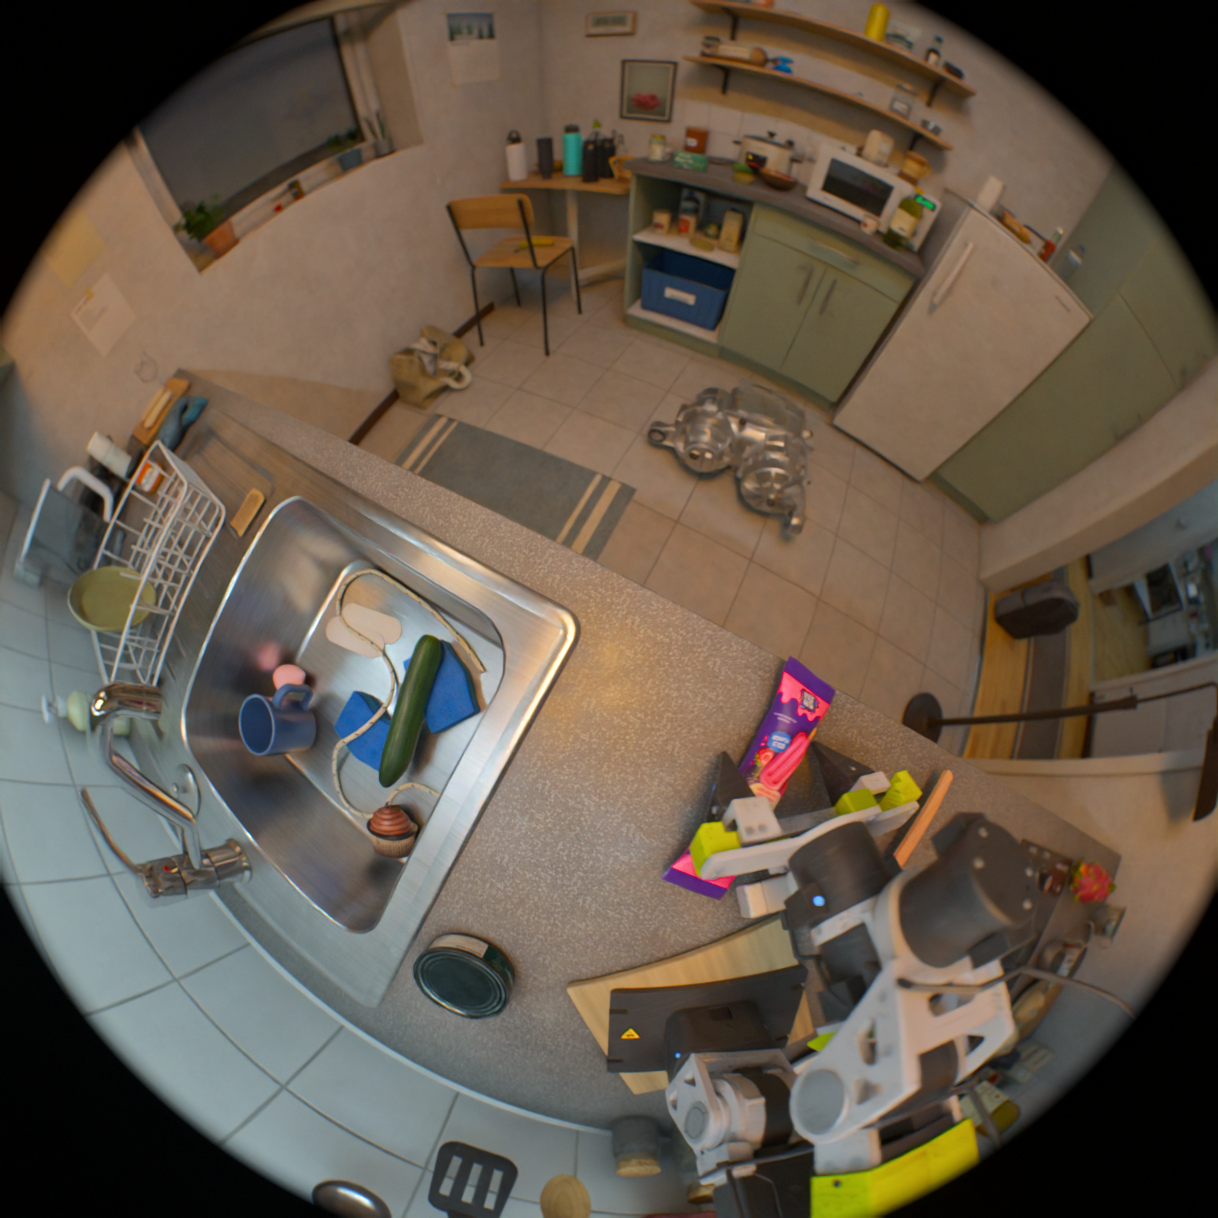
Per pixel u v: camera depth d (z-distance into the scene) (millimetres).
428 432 1441
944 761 275
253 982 136
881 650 1227
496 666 460
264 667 393
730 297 1211
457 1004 184
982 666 1209
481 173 942
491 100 591
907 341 906
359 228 744
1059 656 1216
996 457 1029
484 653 464
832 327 1091
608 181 992
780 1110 65
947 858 92
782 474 1107
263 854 231
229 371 675
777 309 1155
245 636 349
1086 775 422
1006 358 657
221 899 200
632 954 232
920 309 765
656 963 225
